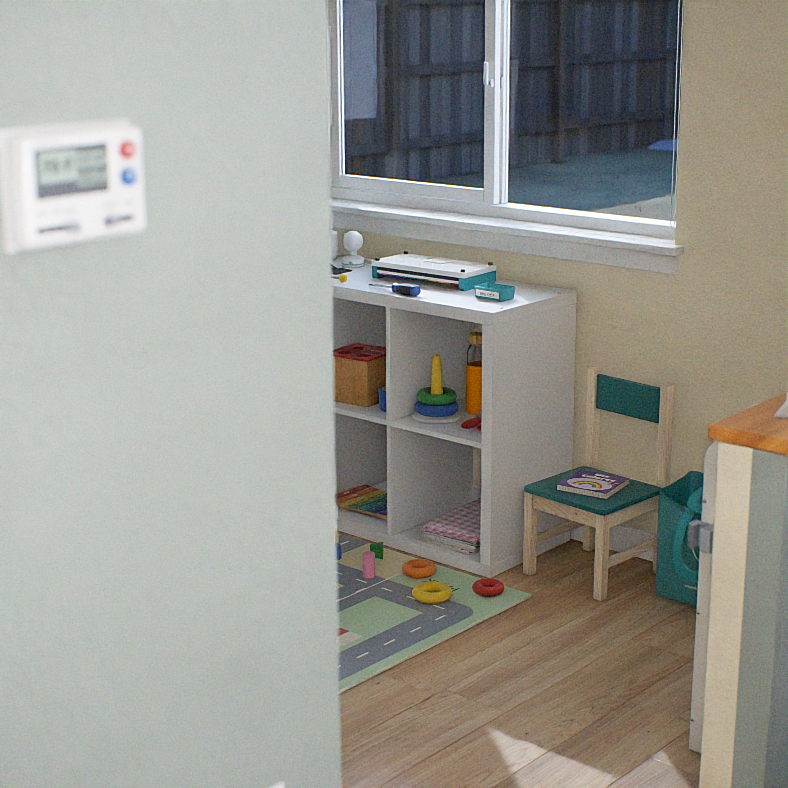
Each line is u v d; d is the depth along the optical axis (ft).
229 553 4.704
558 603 13.171
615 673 11.822
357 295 14.124
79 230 3.916
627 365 13.884
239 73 4.392
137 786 4.575
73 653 4.295
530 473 13.942
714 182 12.893
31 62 3.849
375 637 12.433
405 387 14.271
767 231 12.653
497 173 14.821
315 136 4.674
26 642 4.160
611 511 13.030
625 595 13.330
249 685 4.877
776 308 12.745
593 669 11.895
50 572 4.182
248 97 4.435
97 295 4.141
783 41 12.202
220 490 4.627
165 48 4.170
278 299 4.675
